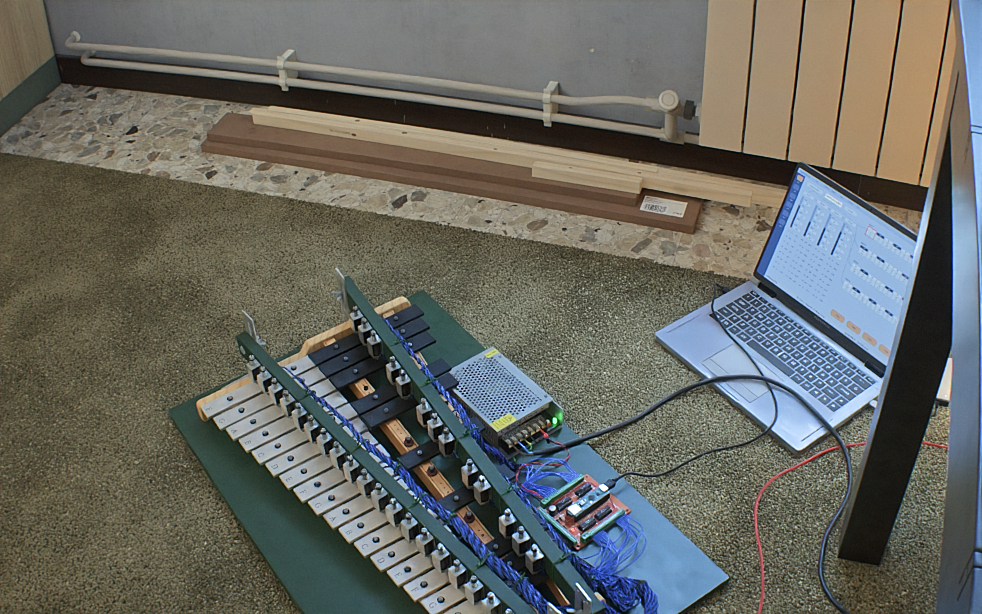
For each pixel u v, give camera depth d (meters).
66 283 1.878
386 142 2.136
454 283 1.843
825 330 1.699
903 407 1.200
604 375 1.669
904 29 1.667
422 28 2.116
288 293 1.841
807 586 1.359
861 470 1.308
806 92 1.801
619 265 1.866
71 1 2.344
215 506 1.492
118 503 1.496
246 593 1.379
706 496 1.484
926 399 1.182
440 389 1.494
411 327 1.664
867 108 1.779
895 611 1.317
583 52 2.038
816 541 1.415
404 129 2.131
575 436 1.554
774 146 1.887
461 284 1.843
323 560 1.399
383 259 1.901
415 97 2.160
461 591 1.318
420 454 1.467
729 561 1.397
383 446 1.550
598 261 1.880
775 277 1.769
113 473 1.539
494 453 1.452
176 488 1.518
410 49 2.155
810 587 1.356
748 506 1.465
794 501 1.469
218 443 1.559
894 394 1.193
